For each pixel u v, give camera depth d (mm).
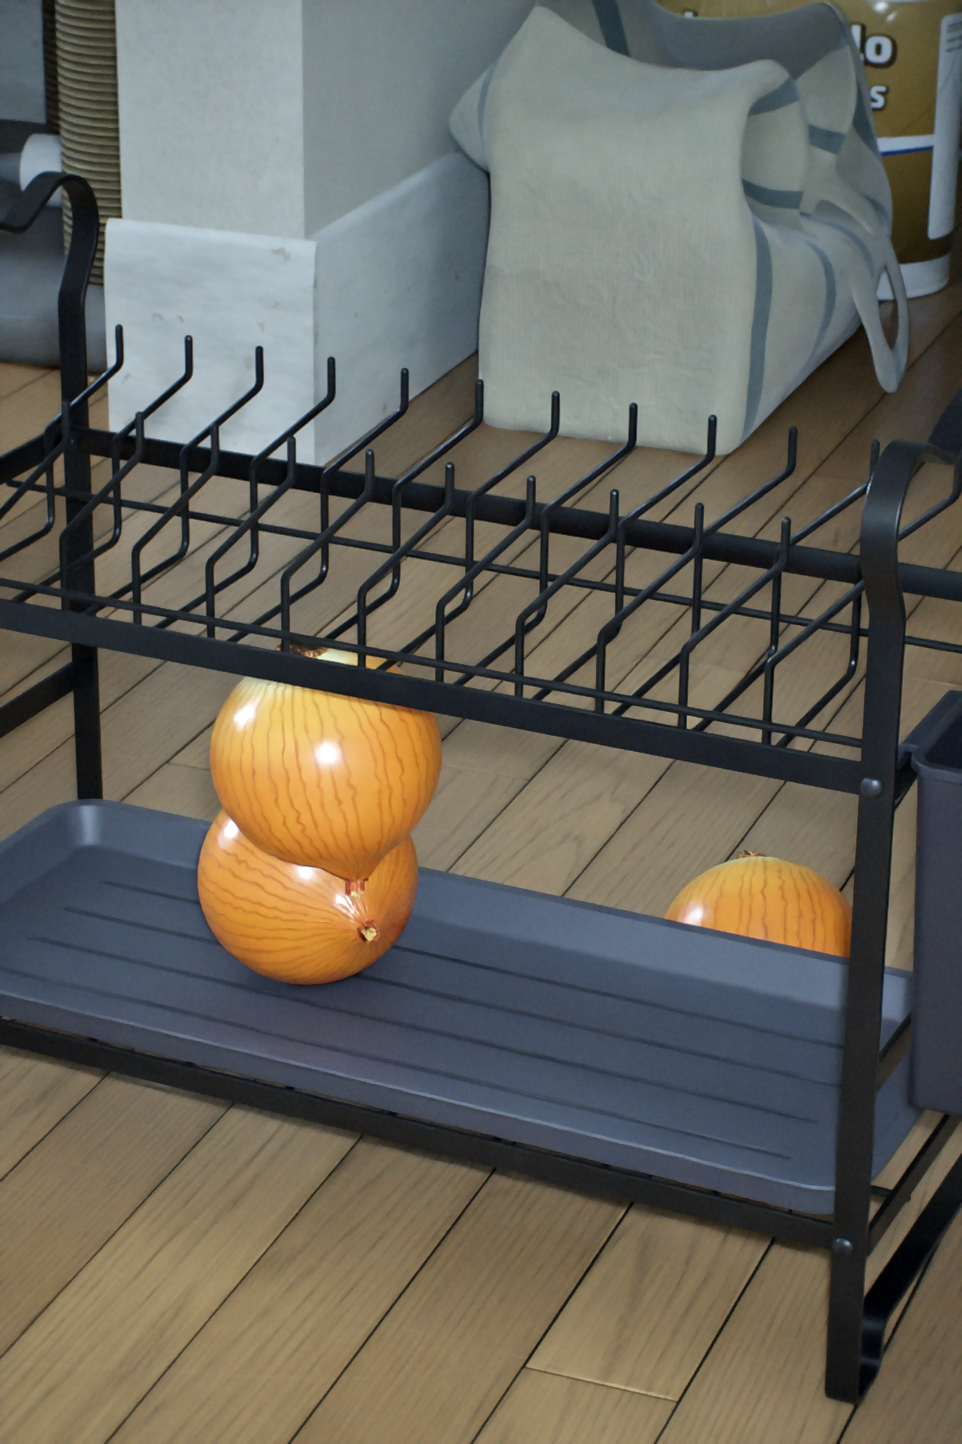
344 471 1350
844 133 2233
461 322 2278
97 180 2296
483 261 2300
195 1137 1349
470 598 1292
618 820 1626
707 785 1664
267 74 2004
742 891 1376
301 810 1221
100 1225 1289
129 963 1343
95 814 1441
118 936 1364
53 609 1211
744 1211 1175
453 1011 1309
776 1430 1172
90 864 1425
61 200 2491
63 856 1430
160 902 1393
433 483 2066
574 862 1583
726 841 1606
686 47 2306
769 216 2175
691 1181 1195
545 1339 1222
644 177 2072
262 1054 1244
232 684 1774
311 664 1171
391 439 2141
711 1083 1260
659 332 2110
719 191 2064
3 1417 1174
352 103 2072
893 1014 1306
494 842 1602
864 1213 1151
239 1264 1265
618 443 2139
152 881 1411
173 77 2027
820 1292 1252
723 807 1641
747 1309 1241
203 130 2033
